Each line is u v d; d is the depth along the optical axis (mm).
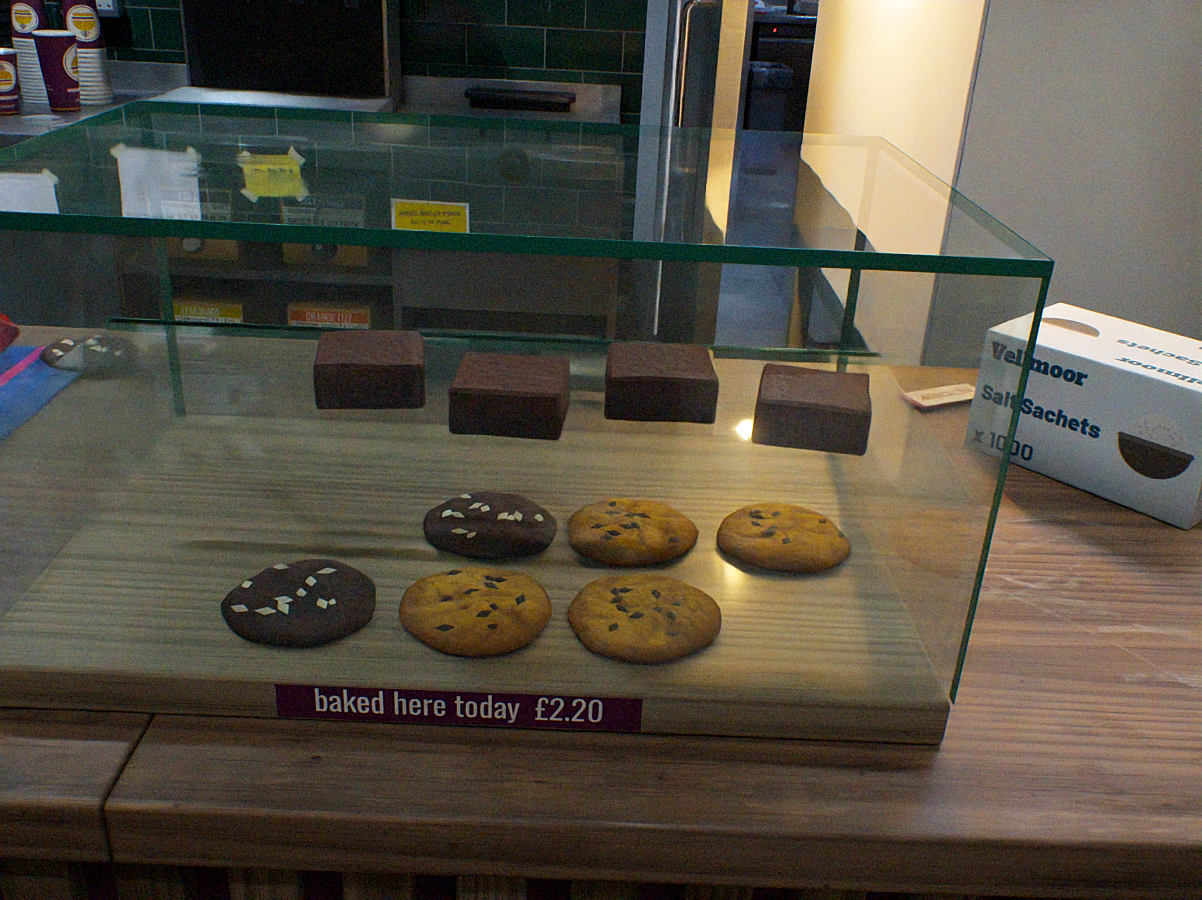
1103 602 771
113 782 569
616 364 643
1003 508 895
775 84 6746
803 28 7253
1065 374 916
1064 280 1357
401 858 566
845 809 574
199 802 557
